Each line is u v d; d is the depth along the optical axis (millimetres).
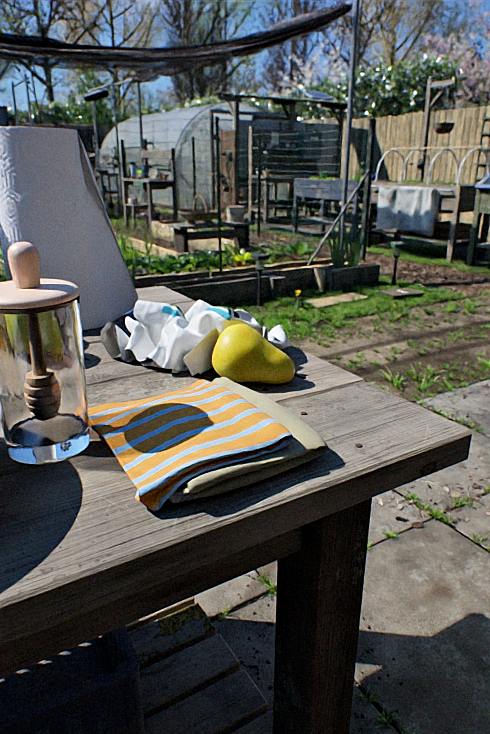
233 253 5004
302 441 456
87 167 809
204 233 5361
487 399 2527
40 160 731
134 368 677
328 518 518
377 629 1278
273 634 1263
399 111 10843
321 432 520
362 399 593
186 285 4090
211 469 409
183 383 632
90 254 808
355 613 591
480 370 2872
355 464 465
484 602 1359
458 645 1237
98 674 879
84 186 796
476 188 5464
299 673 601
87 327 822
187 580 478
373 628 1281
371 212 6830
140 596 456
